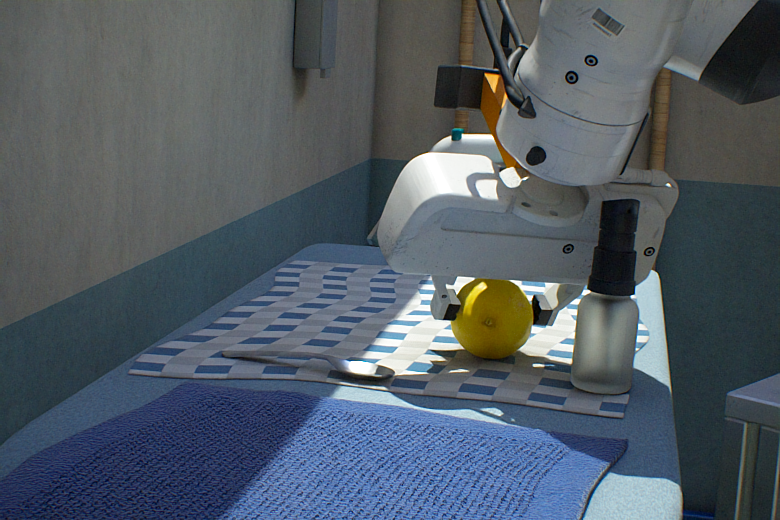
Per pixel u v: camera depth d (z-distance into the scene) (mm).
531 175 924
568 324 1103
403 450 745
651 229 931
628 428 820
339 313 1105
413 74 2173
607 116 828
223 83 1366
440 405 851
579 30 802
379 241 910
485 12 874
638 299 1227
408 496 672
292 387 877
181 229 1273
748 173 2104
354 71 2012
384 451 742
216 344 979
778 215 2107
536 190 904
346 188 2025
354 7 1974
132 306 1159
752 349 2148
